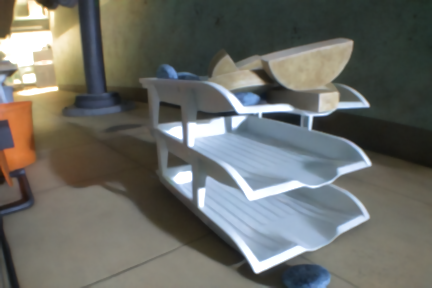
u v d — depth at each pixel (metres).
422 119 0.777
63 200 0.580
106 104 1.784
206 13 1.354
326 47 0.331
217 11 1.290
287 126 0.609
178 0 1.485
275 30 1.085
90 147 0.976
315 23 0.937
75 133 1.205
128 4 1.953
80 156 0.877
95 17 1.551
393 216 0.518
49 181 0.680
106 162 0.817
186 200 0.502
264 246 0.418
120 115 1.644
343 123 1.011
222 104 0.343
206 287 0.353
